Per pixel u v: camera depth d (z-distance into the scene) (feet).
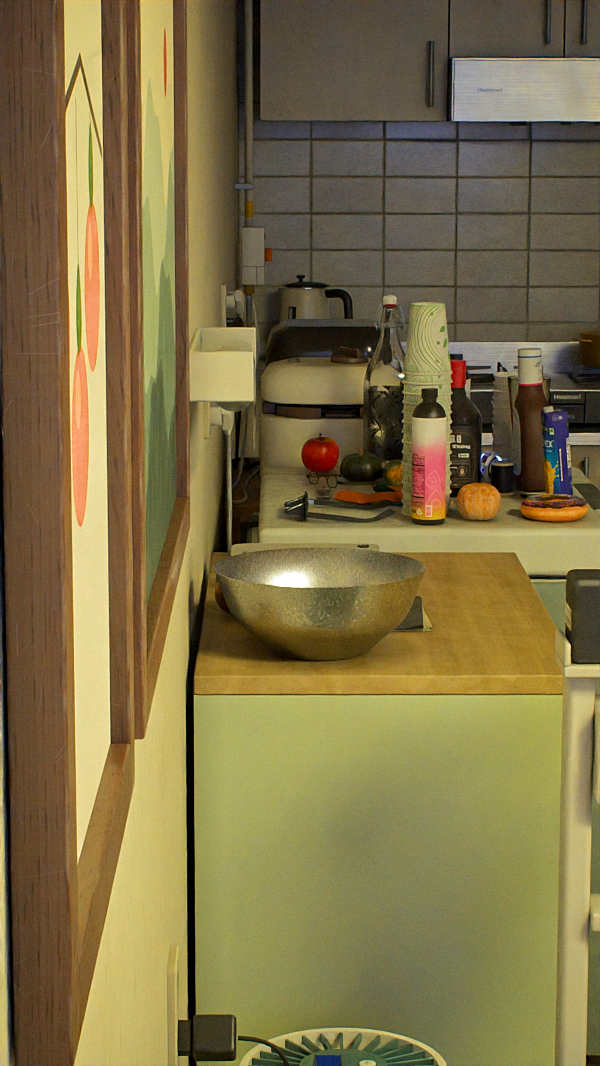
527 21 19.813
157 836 6.973
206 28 11.766
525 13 19.801
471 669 9.133
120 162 4.167
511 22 19.813
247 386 9.200
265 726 9.064
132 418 4.693
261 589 9.050
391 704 9.053
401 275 21.222
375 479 13.272
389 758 9.090
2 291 2.947
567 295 21.265
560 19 19.812
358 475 13.201
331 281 21.227
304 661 9.264
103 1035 4.814
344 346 15.151
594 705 8.066
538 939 9.223
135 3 4.553
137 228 4.628
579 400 19.666
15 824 3.068
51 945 3.097
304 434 14.205
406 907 9.196
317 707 9.053
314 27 19.808
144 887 6.293
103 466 4.180
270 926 9.205
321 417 14.252
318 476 13.212
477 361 21.311
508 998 9.264
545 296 21.266
